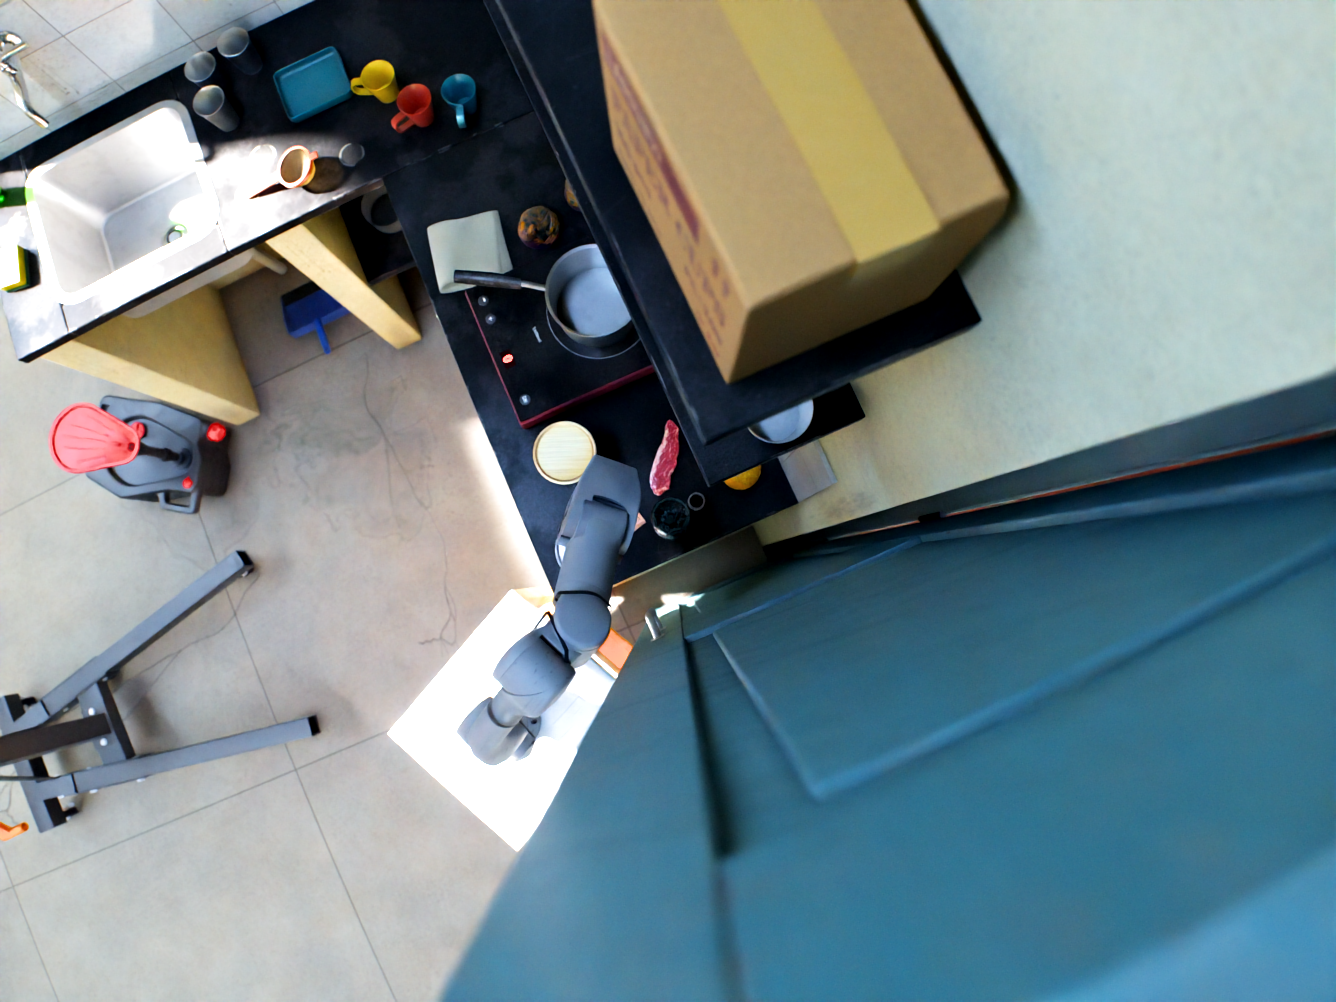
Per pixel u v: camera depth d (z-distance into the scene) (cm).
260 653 223.1
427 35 147.4
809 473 118.4
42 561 227.7
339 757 219.7
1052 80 34.1
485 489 225.7
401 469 226.9
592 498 90.0
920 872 15.5
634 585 222.0
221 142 146.7
